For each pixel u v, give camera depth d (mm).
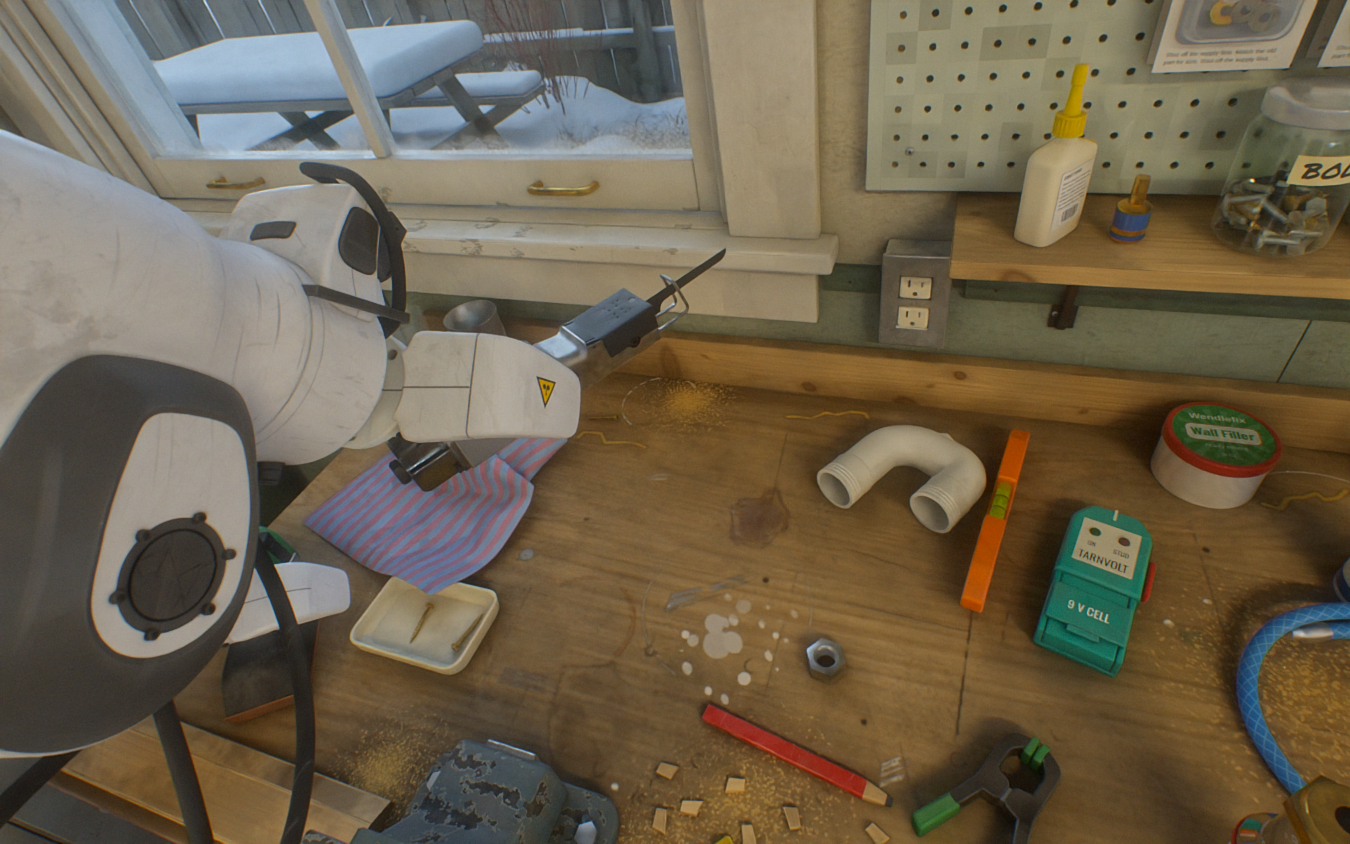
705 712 561
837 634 607
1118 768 499
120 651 181
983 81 565
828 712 556
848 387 832
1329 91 452
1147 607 589
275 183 991
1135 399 720
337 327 279
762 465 776
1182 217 564
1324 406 660
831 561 666
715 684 586
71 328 184
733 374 879
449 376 331
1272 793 475
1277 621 539
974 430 776
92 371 184
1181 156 556
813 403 846
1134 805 480
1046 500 689
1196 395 695
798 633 613
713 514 730
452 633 654
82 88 978
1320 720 506
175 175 1048
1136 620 582
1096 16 513
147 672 188
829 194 697
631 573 686
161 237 210
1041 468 721
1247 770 487
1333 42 458
